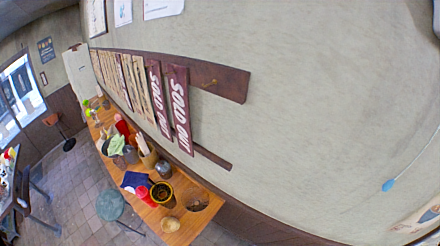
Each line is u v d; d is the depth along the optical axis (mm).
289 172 276
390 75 87
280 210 378
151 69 345
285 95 205
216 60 246
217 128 343
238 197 490
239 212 586
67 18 939
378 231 146
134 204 506
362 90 126
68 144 1567
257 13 163
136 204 508
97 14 488
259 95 233
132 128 926
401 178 98
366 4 68
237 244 974
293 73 181
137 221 1036
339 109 160
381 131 121
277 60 185
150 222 454
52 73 1108
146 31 319
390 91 94
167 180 646
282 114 224
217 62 247
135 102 546
